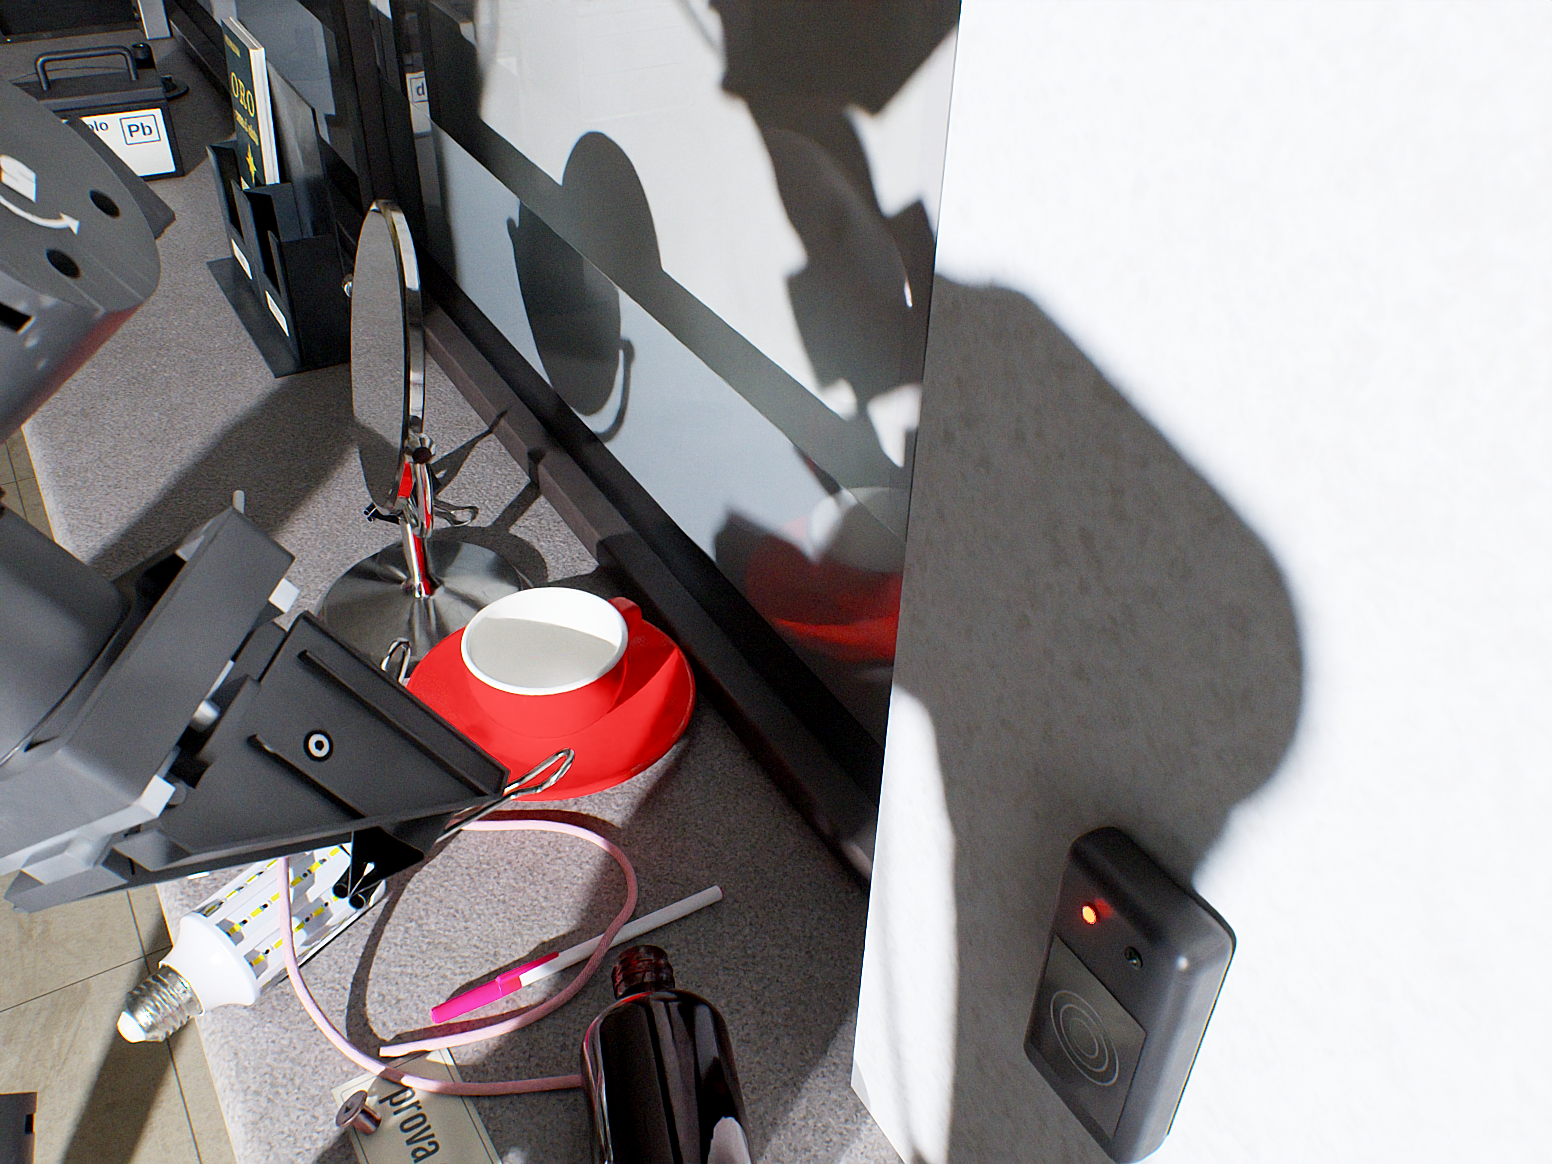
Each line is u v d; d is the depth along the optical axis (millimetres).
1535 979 261
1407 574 260
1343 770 289
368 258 748
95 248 259
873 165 665
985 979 457
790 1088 593
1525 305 224
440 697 767
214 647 297
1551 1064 264
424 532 730
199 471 971
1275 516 284
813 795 699
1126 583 333
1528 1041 267
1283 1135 343
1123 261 301
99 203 273
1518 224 221
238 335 1137
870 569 682
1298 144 253
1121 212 297
